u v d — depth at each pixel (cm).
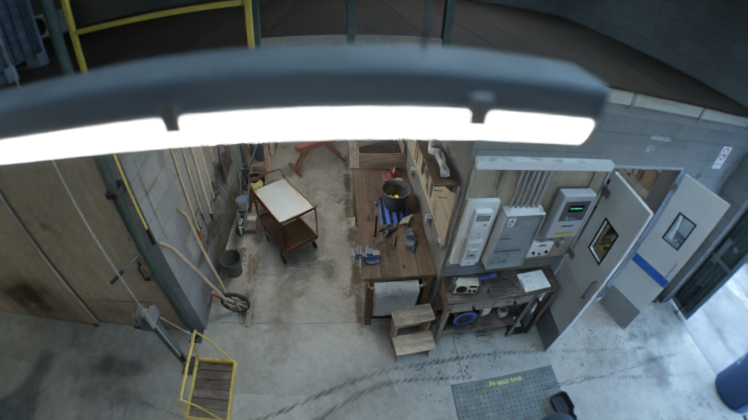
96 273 262.0
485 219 241.7
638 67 257.6
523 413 270.4
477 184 232.6
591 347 320.6
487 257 274.1
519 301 290.6
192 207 325.2
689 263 315.2
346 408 280.7
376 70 28.6
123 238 235.6
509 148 217.1
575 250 285.4
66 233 227.2
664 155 230.2
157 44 225.3
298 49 31.6
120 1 468.3
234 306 362.4
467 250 260.8
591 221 262.5
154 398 264.6
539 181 235.4
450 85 29.7
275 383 295.8
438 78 29.2
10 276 252.9
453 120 32.0
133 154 212.7
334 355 324.5
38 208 207.2
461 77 29.3
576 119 32.4
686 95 205.5
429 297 330.2
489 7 459.8
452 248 273.5
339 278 403.0
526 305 300.3
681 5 287.1
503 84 29.9
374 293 311.0
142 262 254.9
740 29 219.8
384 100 30.4
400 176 417.2
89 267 256.2
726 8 229.7
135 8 483.2
